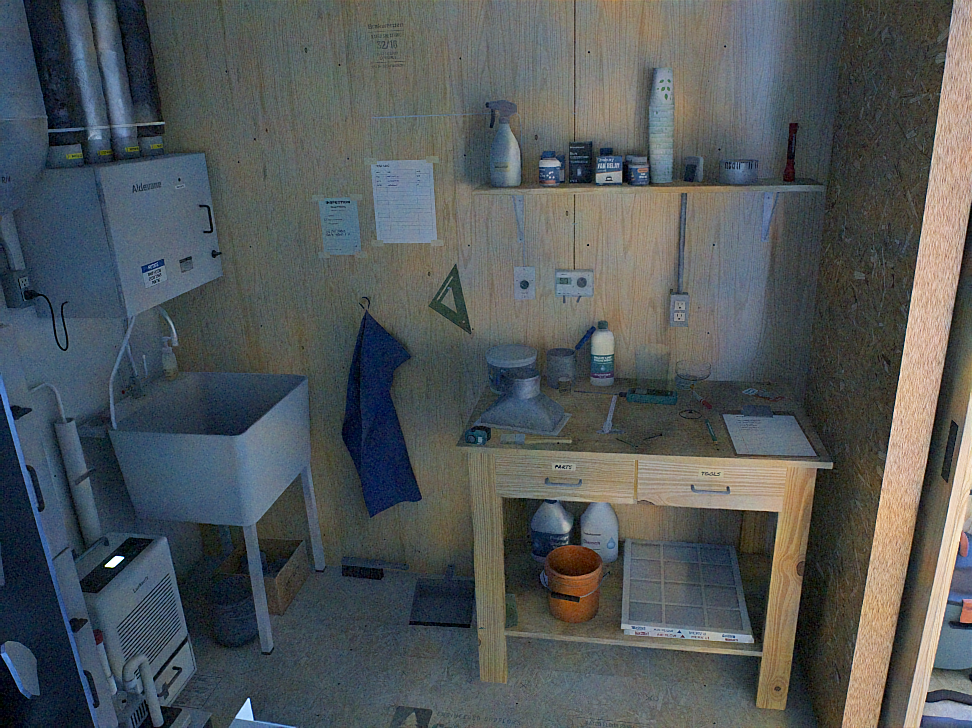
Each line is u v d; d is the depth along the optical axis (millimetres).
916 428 1697
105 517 2611
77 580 1556
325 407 2895
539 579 2647
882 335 1783
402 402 2828
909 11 1637
